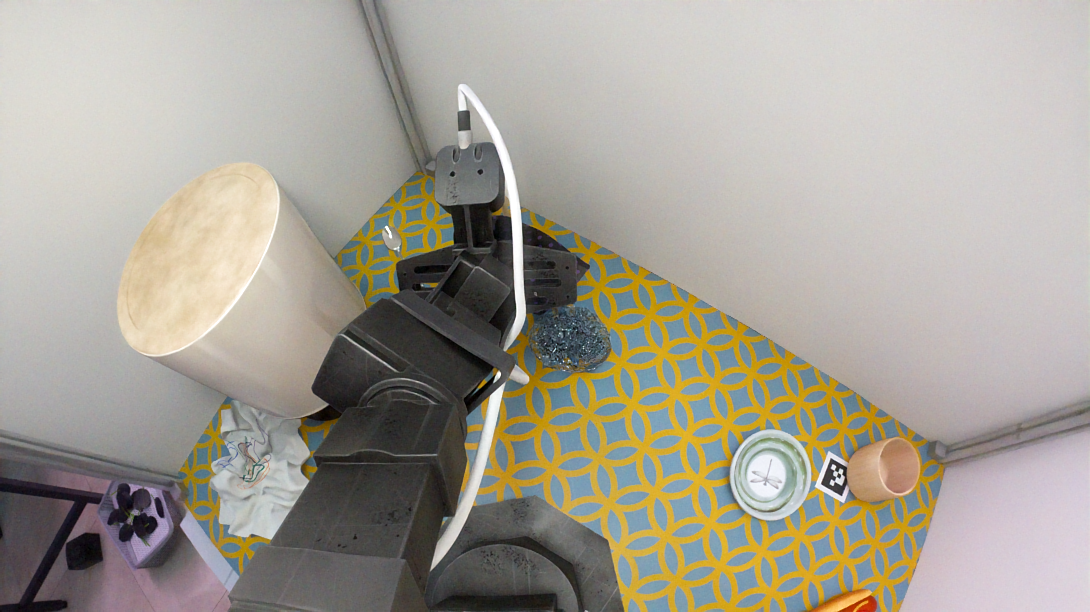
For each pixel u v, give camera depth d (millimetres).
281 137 382
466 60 390
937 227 238
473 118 469
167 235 253
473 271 282
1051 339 216
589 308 511
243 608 71
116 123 220
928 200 229
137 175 259
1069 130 128
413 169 605
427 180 605
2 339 192
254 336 254
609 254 541
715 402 460
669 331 496
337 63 389
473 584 319
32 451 225
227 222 254
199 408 436
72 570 1075
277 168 400
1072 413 230
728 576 381
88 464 286
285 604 73
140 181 264
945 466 400
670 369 477
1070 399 230
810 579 371
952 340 296
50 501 1196
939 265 258
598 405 464
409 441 136
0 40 122
